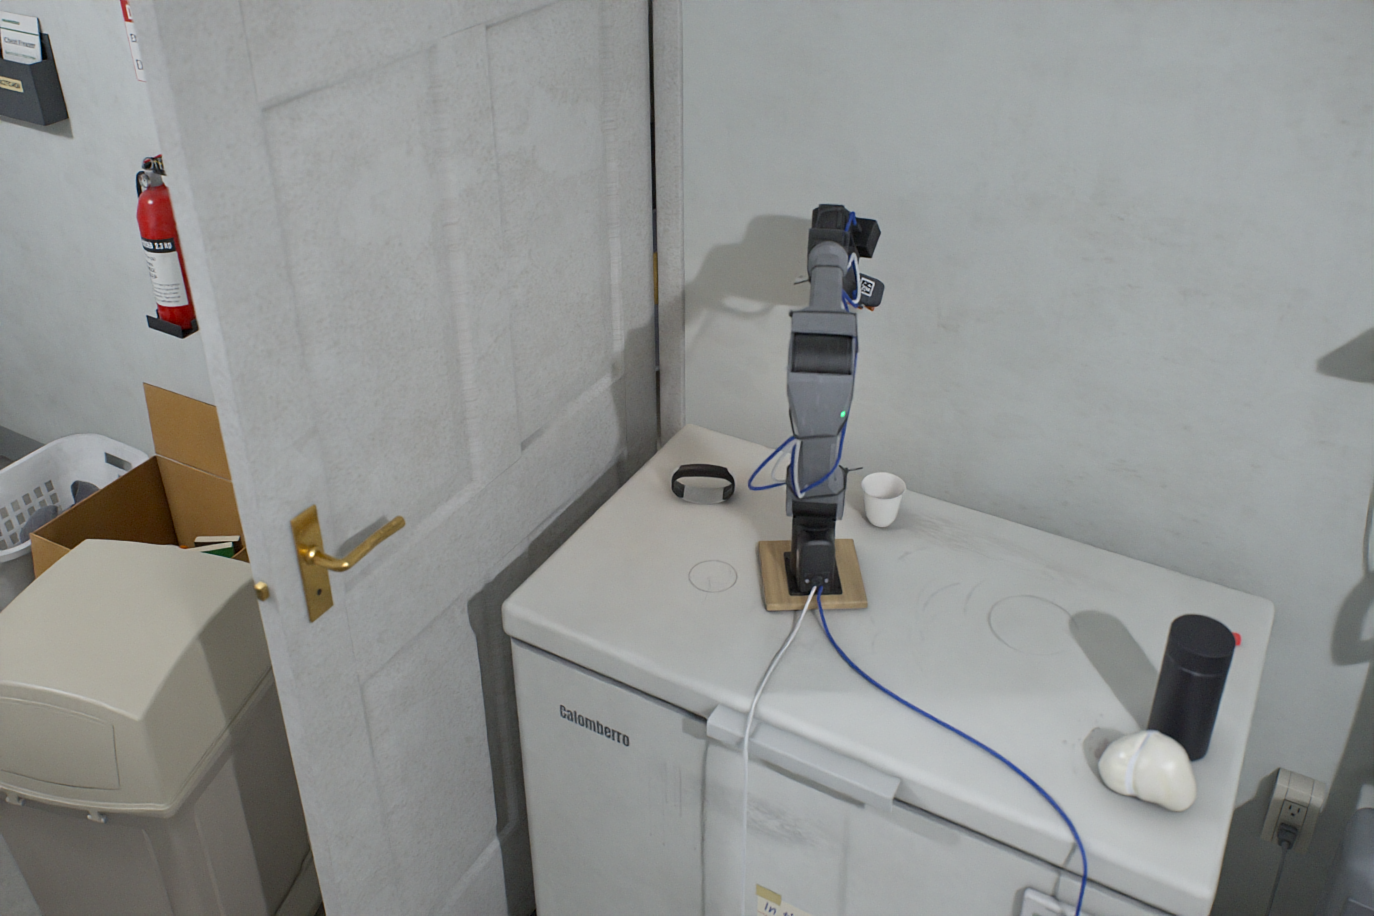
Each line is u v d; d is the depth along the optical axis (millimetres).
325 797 1720
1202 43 1586
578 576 1816
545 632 1740
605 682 1727
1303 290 1651
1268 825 1986
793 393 1497
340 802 1753
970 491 2049
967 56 1746
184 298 2777
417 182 1592
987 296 1886
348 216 1498
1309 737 1926
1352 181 1566
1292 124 1573
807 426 1521
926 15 1751
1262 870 2075
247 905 2182
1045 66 1697
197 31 1245
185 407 3034
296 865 2355
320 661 1642
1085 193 1744
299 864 2368
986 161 1797
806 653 1675
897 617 1737
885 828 1567
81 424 3417
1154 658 1665
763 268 2069
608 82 1928
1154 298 1757
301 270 1459
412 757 1891
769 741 1564
